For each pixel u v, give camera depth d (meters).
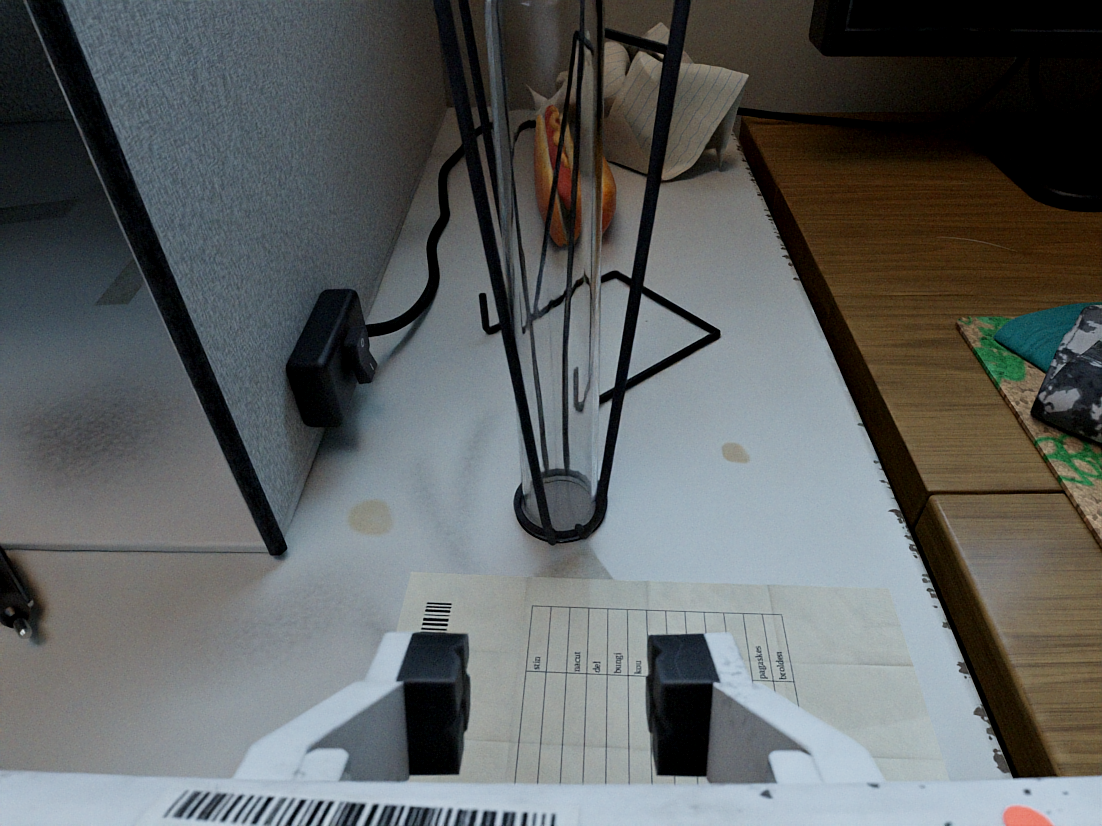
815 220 0.504
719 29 0.635
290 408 0.298
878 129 0.629
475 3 0.626
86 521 0.294
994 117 0.647
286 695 0.242
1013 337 0.382
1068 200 0.504
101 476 0.313
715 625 0.256
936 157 0.582
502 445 0.330
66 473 0.315
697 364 0.370
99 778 0.081
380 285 0.436
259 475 0.268
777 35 0.637
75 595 0.274
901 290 0.435
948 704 0.232
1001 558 0.286
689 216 0.492
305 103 0.314
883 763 0.218
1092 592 0.273
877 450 0.369
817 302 0.461
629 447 0.326
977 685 0.295
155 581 0.278
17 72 0.639
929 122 0.618
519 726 0.231
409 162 0.511
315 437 0.329
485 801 0.078
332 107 0.349
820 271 0.455
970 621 0.279
